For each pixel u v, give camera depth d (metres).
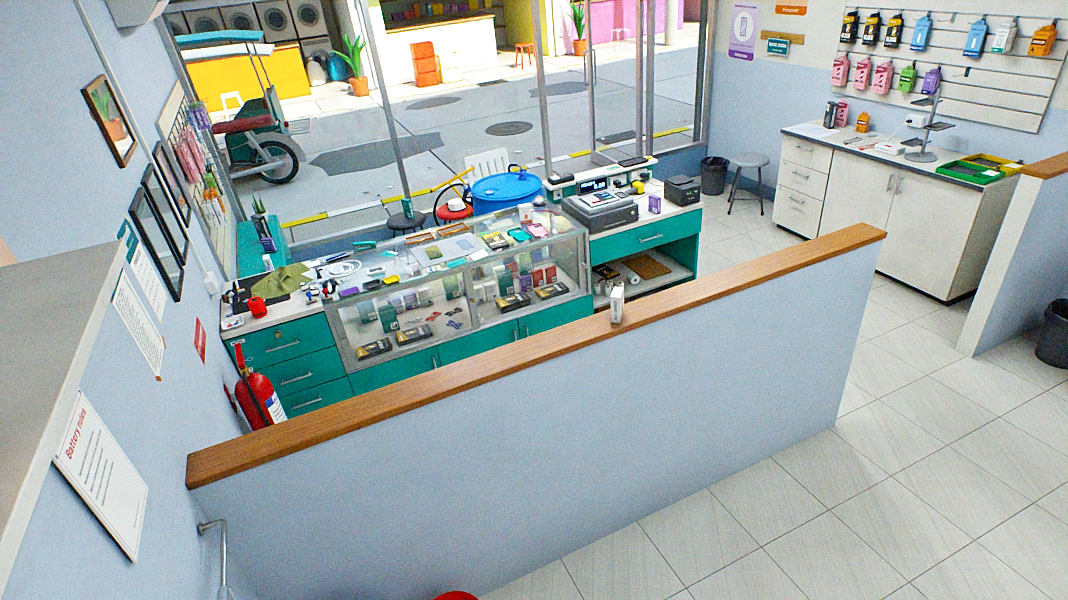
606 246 3.331
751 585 2.394
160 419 1.582
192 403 1.907
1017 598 2.255
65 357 0.550
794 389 2.755
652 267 3.874
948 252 3.705
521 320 3.318
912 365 3.435
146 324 1.718
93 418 1.183
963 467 2.792
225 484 1.671
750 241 4.920
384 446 1.855
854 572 2.401
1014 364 3.363
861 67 4.233
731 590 2.384
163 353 1.785
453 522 2.164
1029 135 3.467
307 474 1.778
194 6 3.792
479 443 2.030
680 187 3.422
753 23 5.105
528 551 2.451
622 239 3.358
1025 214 2.946
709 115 5.974
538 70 5.002
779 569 2.441
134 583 1.157
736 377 2.506
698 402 2.473
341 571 2.034
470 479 2.096
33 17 1.630
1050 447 2.846
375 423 1.798
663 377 2.294
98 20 2.332
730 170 5.951
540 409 2.081
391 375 3.114
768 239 4.922
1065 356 3.249
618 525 2.653
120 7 2.583
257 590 1.910
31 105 1.421
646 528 2.665
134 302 1.679
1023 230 2.985
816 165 4.438
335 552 1.980
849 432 3.042
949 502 2.638
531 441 2.140
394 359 3.075
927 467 2.811
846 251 2.396
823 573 2.410
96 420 1.193
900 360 3.480
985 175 3.450
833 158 4.279
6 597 0.802
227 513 1.720
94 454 1.140
